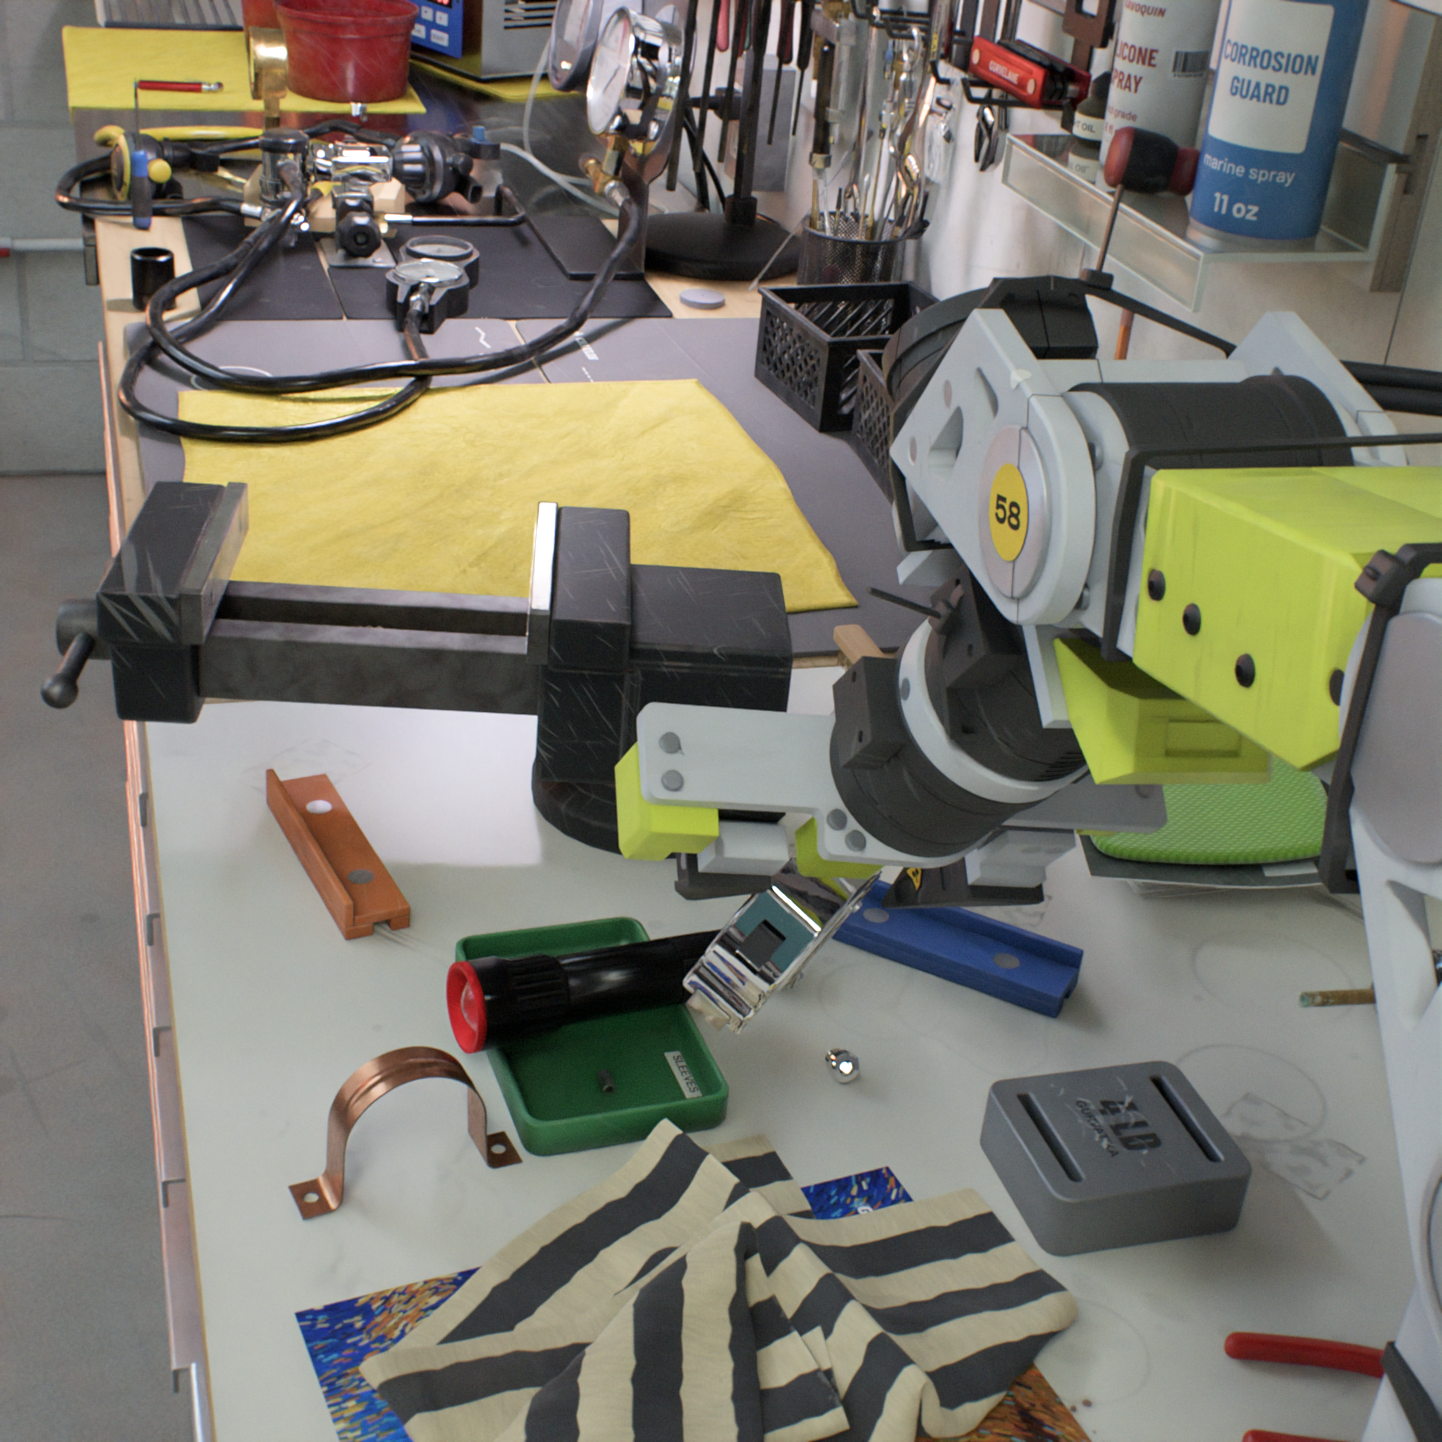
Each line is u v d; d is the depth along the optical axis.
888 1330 0.717
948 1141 0.826
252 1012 0.861
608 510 1.037
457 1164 0.790
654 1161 0.786
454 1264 0.743
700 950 0.854
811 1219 0.772
